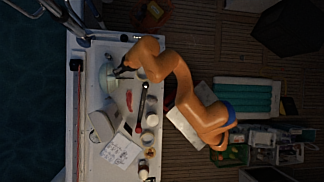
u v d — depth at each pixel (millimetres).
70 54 873
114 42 866
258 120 2001
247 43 1924
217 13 1843
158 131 931
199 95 1122
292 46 1730
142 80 850
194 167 1889
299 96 2084
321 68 2120
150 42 432
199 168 1900
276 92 1966
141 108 874
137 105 902
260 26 1815
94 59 854
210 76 1866
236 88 1829
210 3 1823
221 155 1870
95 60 854
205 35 1832
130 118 899
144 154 909
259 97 1890
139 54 442
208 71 1859
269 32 1725
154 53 437
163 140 1810
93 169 880
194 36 1811
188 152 1867
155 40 445
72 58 848
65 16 576
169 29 1760
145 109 911
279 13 1608
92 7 658
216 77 1800
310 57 2083
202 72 1847
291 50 1793
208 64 1855
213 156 1859
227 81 1808
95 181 885
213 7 1831
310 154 2159
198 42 1822
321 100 2145
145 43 422
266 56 1975
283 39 1709
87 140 910
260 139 1650
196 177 1899
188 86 491
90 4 633
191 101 469
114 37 907
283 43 1762
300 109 2096
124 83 885
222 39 1868
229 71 1903
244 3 1712
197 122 486
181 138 1844
